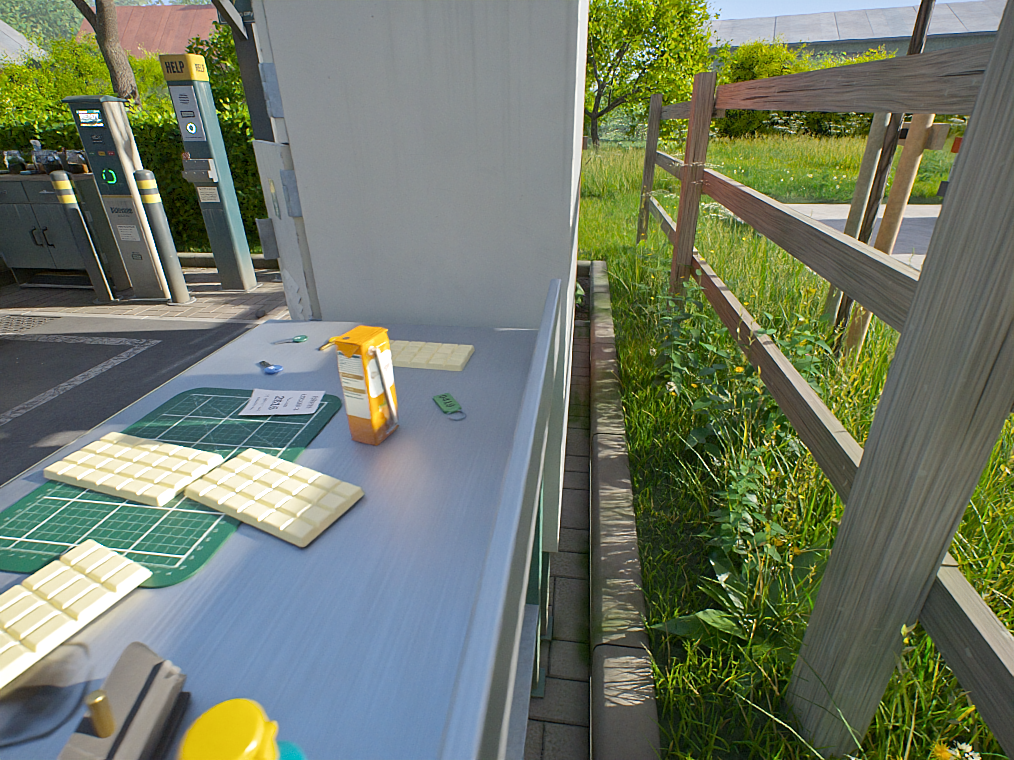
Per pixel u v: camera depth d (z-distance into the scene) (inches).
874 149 85.05
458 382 26.67
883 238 75.88
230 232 150.66
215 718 6.63
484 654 9.50
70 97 129.30
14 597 14.40
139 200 140.25
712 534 54.09
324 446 21.61
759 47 694.02
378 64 30.27
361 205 34.14
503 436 22.08
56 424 89.20
